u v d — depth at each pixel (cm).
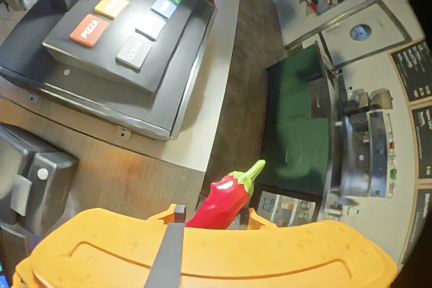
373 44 71.8
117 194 28.3
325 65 100.8
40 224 13.2
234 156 150.6
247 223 10.5
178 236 6.9
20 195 11.8
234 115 156.9
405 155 36.7
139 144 31.6
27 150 14.0
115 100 20.9
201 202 115.9
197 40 28.0
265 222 9.0
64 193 20.7
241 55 176.5
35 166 14.5
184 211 12.7
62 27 14.0
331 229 5.2
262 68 190.7
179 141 35.0
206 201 10.9
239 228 10.7
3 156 11.5
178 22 24.7
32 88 17.3
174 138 24.2
